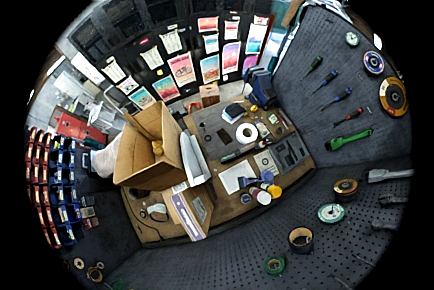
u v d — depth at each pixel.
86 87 1.663
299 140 0.699
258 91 0.669
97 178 0.426
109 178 0.536
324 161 0.548
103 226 0.302
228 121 0.728
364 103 0.162
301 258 0.143
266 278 0.135
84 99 1.711
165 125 0.386
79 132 0.901
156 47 0.760
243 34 0.960
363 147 0.229
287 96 0.667
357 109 0.208
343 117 0.315
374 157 0.161
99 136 1.459
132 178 0.271
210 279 0.187
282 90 0.682
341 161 0.400
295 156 0.668
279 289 0.081
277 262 0.178
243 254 0.279
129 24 0.400
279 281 0.106
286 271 0.129
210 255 0.328
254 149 0.689
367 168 0.190
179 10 0.426
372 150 0.172
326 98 0.375
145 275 0.188
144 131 0.557
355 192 0.166
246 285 0.133
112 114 1.330
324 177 0.457
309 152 0.679
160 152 0.598
